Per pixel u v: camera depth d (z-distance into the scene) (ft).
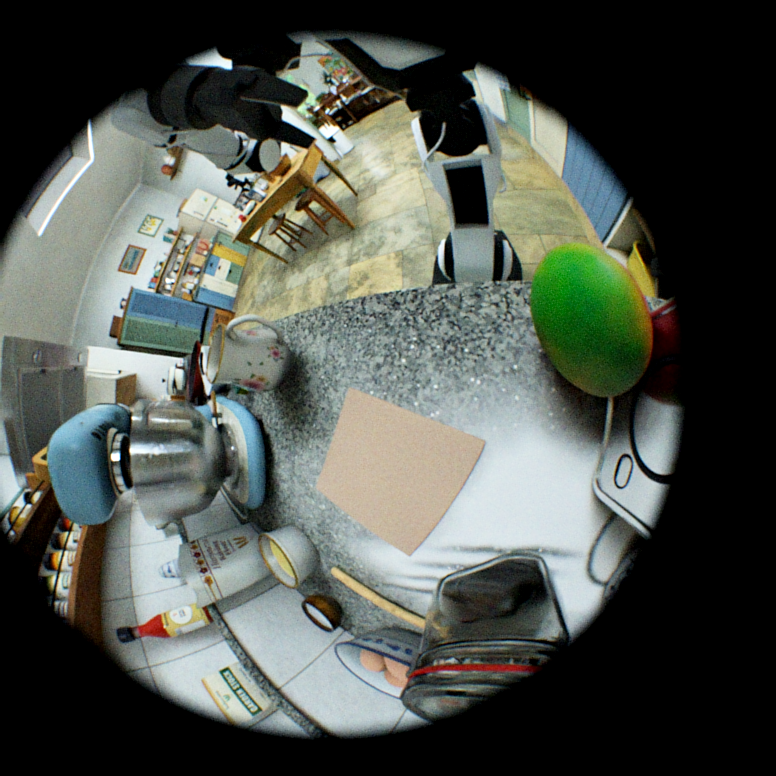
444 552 0.308
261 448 0.801
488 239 0.776
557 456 0.186
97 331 4.988
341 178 3.666
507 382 0.288
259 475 0.777
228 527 1.084
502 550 0.213
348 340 0.593
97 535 0.409
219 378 0.549
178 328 7.880
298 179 2.672
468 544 0.275
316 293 5.175
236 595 0.539
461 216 0.848
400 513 0.411
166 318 7.265
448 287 0.382
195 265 8.345
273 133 0.299
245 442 0.803
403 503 0.412
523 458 0.242
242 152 0.492
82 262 2.863
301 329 0.766
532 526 0.184
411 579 0.339
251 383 0.637
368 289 3.947
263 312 7.467
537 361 0.240
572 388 0.178
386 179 3.566
